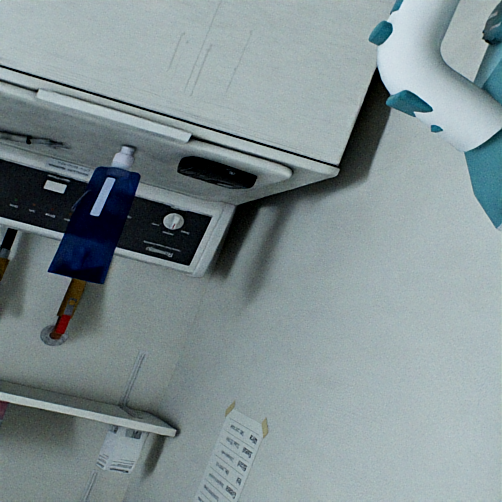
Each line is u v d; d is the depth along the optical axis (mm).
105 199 1509
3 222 1921
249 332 1787
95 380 2162
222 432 1694
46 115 1452
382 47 529
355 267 1428
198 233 1998
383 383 1188
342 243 1519
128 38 1398
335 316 1423
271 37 1456
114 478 2165
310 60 1472
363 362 1267
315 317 1499
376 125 1594
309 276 1602
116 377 2174
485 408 957
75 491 2141
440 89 520
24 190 1910
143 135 1423
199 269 2014
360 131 1658
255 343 1727
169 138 1402
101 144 1583
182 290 2222
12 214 1917
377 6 1505
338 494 1180
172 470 1892
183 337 2219
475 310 1052
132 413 2026
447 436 1001
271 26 1457
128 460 1952
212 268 2243
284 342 1585
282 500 1332
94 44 1385
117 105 1388
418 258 1239
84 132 1514
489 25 561
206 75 1427
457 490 944
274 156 1449
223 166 1500
